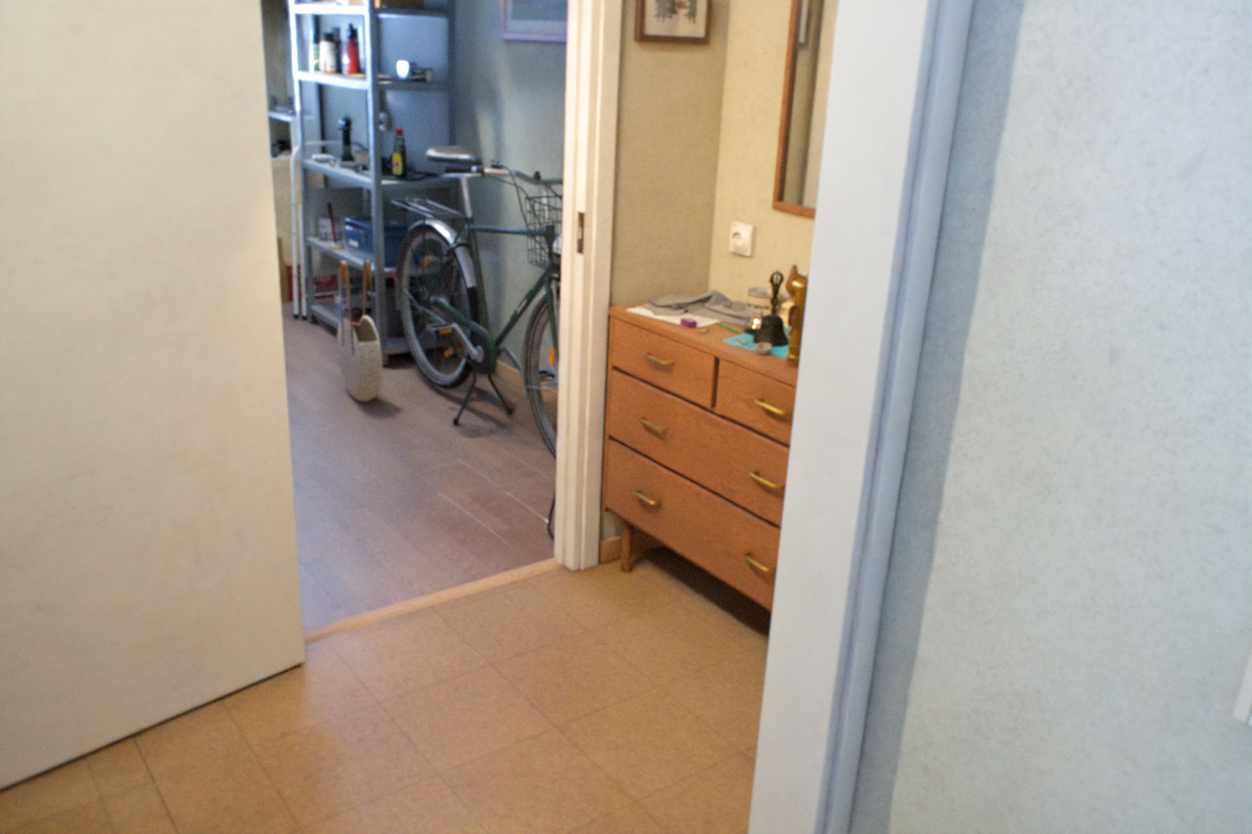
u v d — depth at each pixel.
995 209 0.932
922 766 1.116
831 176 1.011
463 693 2.512
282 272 5.820
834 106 0.993
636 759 2.312
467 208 4.069
